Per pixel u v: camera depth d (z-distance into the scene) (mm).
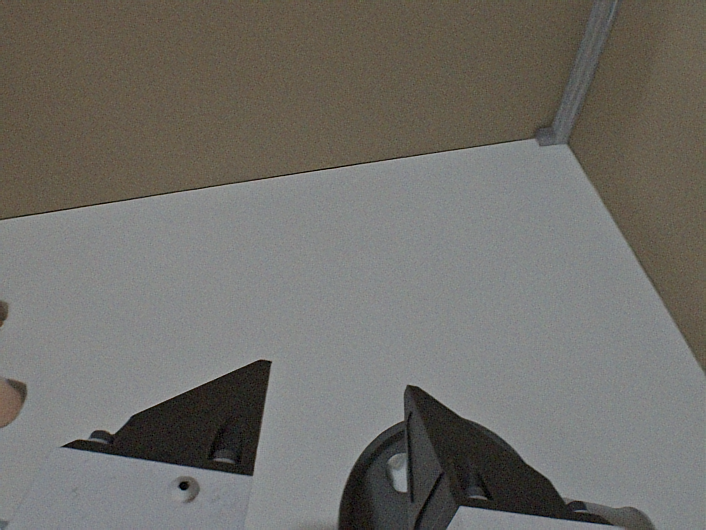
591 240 617
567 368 526
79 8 474
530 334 549
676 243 531
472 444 152
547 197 657
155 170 643
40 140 577
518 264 600
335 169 693
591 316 559
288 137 640
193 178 665
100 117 569
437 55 586
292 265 606
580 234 622
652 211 560
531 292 578
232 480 112
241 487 111
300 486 468
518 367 528
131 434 121
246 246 624
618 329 549
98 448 113
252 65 554
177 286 593
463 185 671
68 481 103
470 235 625
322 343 549
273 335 555
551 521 122
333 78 585
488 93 643
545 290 579
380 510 332
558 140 703
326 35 542
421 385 520
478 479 137
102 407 514
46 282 601
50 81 525
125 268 610
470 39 577
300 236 630
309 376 528
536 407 504
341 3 518
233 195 671
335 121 634
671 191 526
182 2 488
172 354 545
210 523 103
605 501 454
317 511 456
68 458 107
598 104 625
